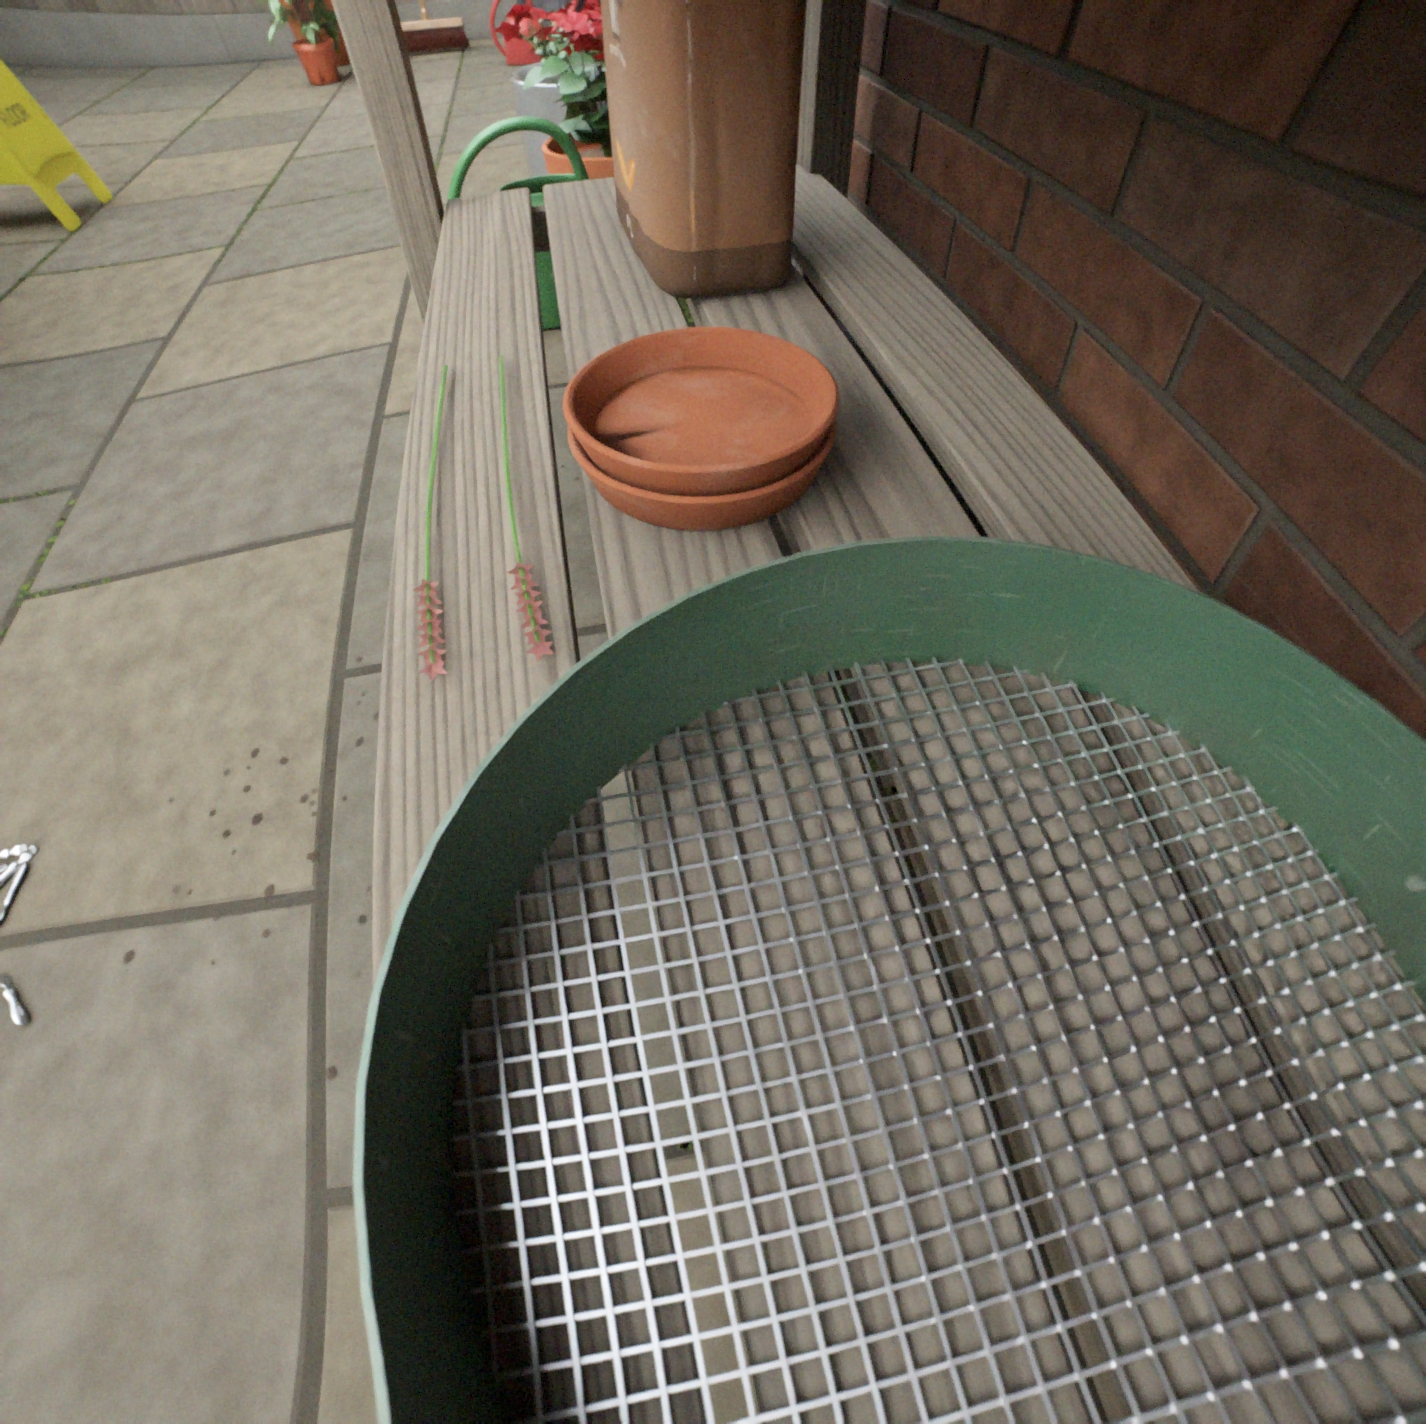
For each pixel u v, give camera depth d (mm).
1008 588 306
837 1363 191
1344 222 311
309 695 692
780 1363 189
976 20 541
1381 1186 214
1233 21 344
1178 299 420
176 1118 465
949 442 452
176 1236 422
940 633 332
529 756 252
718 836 298
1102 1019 250
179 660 722
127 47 2762
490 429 464
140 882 573
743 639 306
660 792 305
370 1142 169
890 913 278
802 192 735
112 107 2359
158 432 992
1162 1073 235
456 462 444
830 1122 234
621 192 614
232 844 597
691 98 438
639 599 373
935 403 478
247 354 1123
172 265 1405
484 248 654
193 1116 466
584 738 278
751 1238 213
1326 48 308
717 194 495
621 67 493
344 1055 498
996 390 490
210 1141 457
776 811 304
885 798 304
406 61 621
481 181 1607
